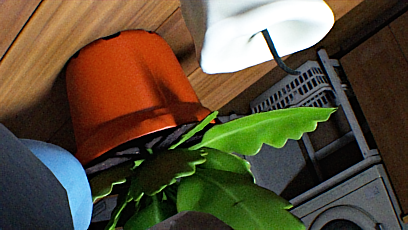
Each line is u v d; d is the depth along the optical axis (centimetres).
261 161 315.9
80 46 39.1
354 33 260.6
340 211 263.8
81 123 38.4
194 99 38.7
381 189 251.0
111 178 34.1
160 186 30.8
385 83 245.0
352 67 257.3
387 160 248.1
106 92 37.3
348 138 315.9
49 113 47.4
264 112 35.0
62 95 45.2
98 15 36.2
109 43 38.4
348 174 261.3
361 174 258.8
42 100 44.8
